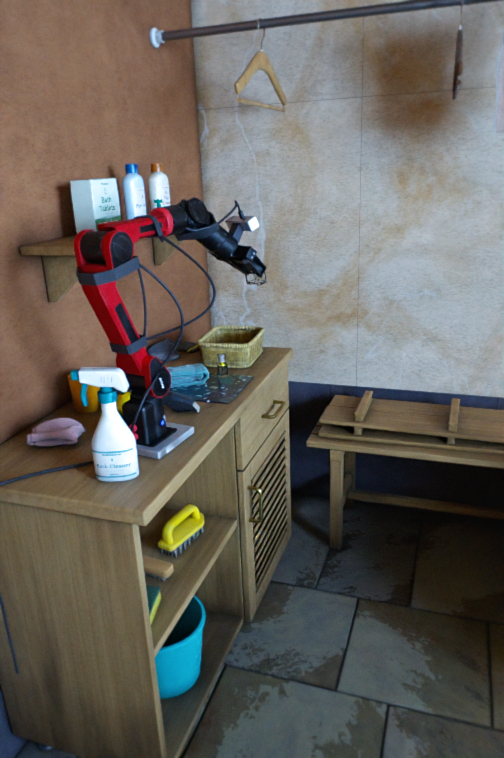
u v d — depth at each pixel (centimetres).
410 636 171.7
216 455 153.3
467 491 224.1
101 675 120.2
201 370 156.0
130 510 101.1
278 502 203.5
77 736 130.1
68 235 145.8
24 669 128.2
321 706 150.7
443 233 196.6
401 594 188.6
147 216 113.9
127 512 101.3
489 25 173.3
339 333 219.9
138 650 113.9
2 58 120.7
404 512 232.3
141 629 111.7
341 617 180.1
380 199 199.5
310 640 171.9
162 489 107.0
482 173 186.9
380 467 232.7
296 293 220.3
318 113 196.9
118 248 103.9
